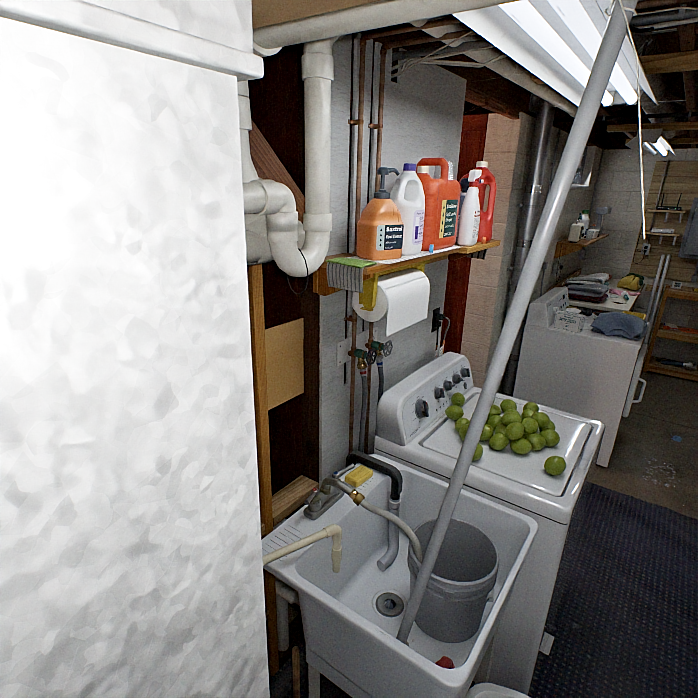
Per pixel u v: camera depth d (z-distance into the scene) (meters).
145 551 0.224
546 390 3.216
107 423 0.193
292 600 1.672
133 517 0.214
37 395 0.168
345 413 1.736
